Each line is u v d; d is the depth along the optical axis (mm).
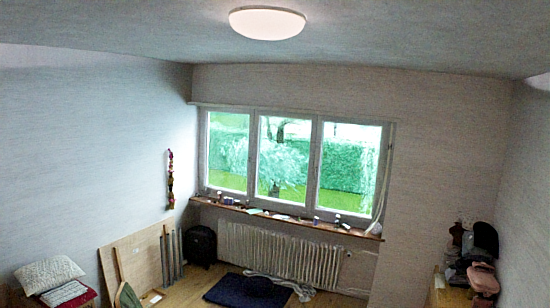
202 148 4299
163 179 3756
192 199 4242
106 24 1561
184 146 4059
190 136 4149
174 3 1224
